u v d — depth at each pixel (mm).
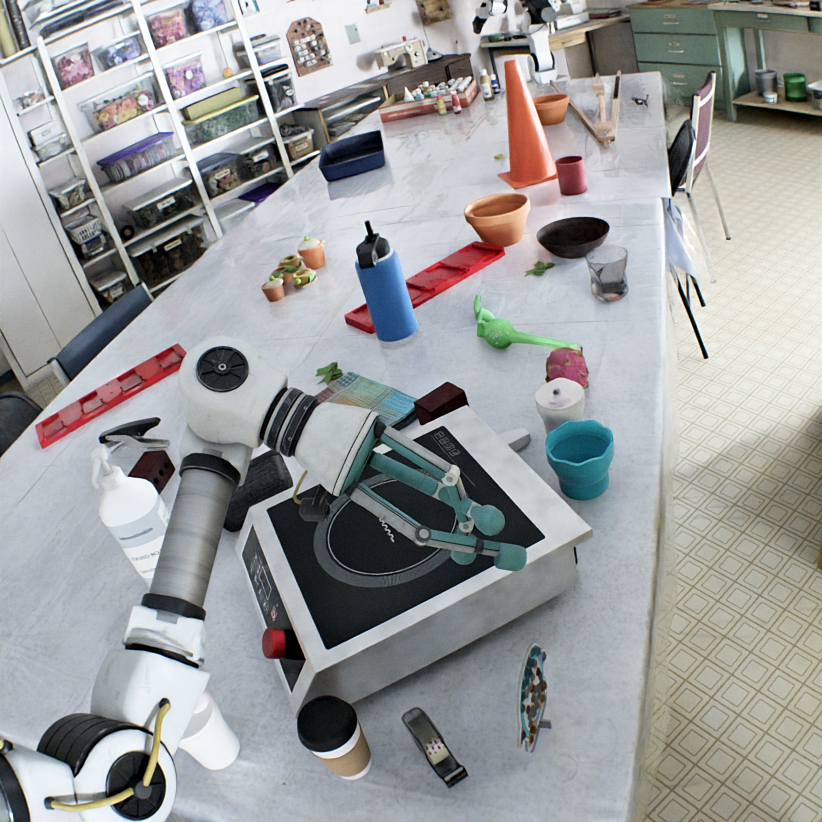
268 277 2019
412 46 4526
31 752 436
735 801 1241
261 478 1127
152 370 1673
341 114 4337
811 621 1522
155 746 490
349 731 692
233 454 661
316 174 2847
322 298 1799
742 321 2579
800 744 1291
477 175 2317
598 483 999
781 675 1439
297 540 931
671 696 1487
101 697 532
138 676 523
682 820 1246
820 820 1136
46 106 3501
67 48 3156
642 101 2624
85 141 3473
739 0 4206
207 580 617
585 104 2830
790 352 2356
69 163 3730
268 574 911
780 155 3906
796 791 1209
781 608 1579
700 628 1607
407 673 814
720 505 1898
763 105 4303
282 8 4136
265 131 4428
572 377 1167
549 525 845
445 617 792
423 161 2611
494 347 1379
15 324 3581
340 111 4375
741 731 1364
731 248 3063
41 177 3654
